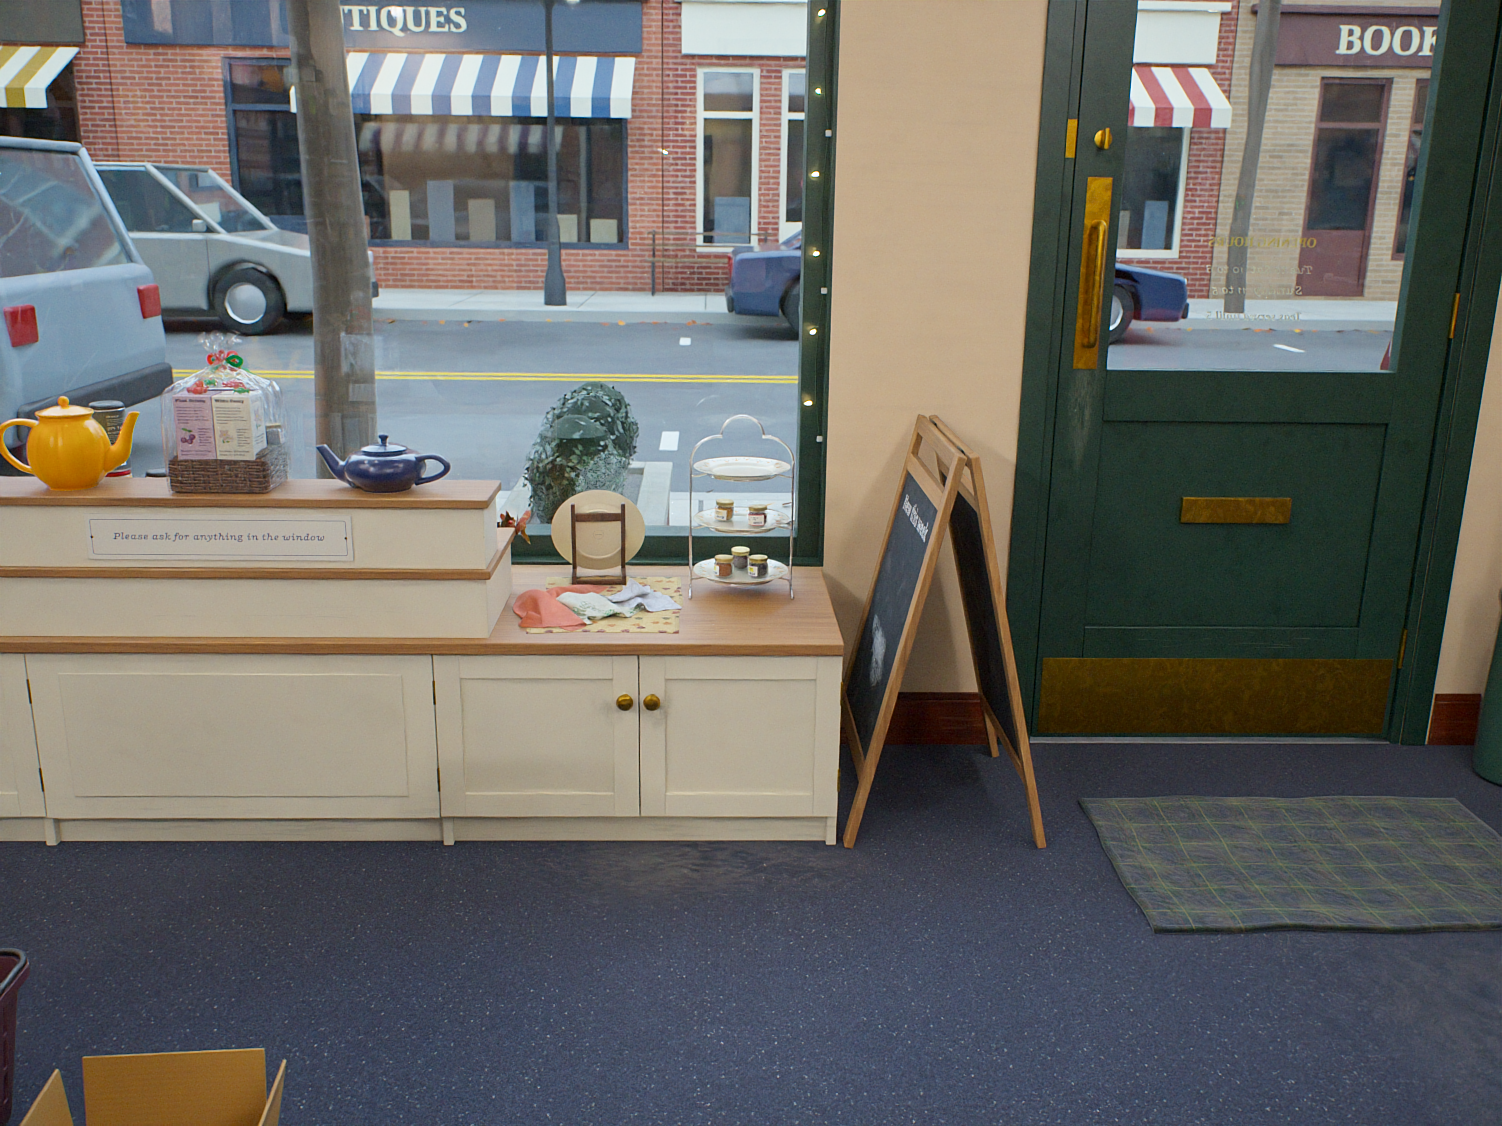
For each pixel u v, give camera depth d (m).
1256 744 3.276
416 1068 2.019
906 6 2.799
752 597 2.874
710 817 2.733
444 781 2.651
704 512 2.932
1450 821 2.861
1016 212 2.920
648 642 2.575
